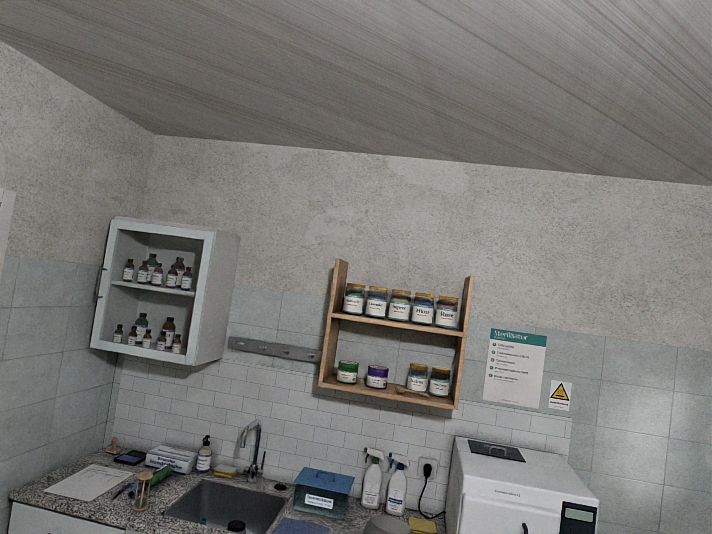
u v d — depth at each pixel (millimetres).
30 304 1806
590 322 2054
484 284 2136
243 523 1863
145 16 1271
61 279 1948
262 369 2246
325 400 2188
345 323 2218
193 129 2266
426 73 1378
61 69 1728
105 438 2355
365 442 2145
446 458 2086
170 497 1889
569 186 2114
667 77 1209
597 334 2045
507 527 1529
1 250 1636
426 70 1360
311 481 1960
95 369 2229
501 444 2030
